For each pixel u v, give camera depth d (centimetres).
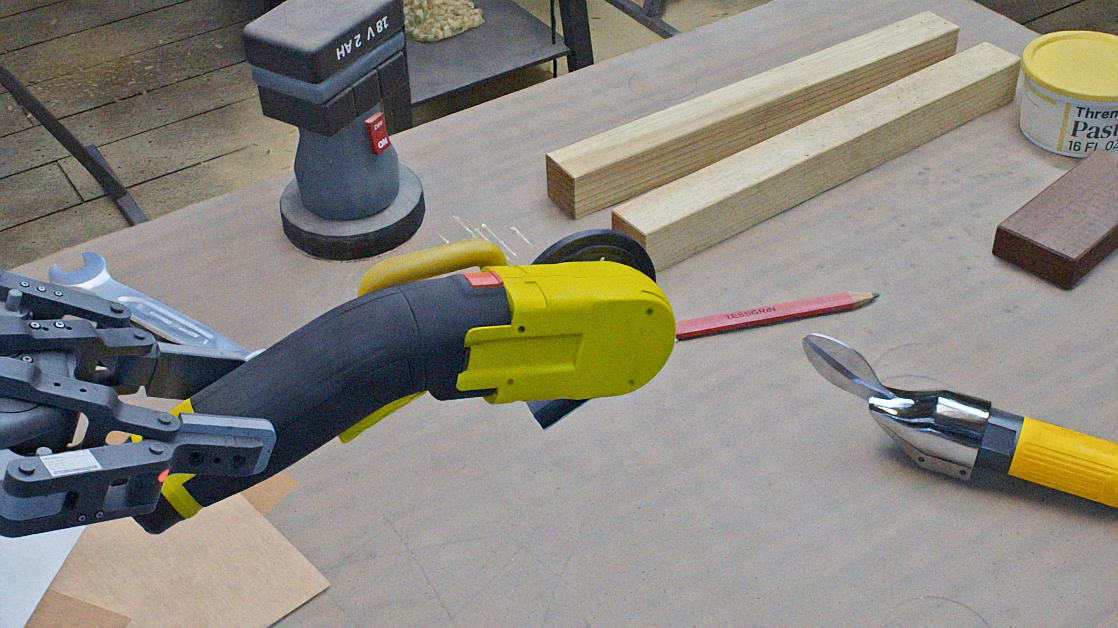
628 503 92.0
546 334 57.2
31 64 319.3
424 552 89.3
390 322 54.0
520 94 134.6
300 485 94.4
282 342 54.3
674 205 111.0
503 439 97.2
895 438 92.9
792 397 99.4
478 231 116.9
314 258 114.7
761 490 92.4
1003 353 102.3
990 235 113.8
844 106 122.0
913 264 111.1
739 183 113.1
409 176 118.8
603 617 84.7
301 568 88.2
